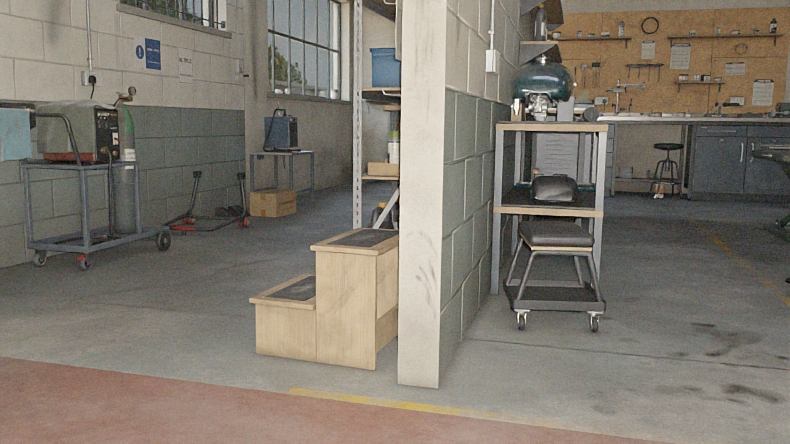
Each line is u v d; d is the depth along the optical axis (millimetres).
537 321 2723
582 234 2538
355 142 2973
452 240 2174
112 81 4352
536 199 3150
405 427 1758
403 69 1916
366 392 1985
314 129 7723
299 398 1936
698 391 2018
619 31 7873
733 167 7099
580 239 2524
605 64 8066
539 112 3740
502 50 3260
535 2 4017
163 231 4091
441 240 1954
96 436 1687
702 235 4934
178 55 5041
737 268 3790
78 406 1863
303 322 2228
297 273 3542
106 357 2252
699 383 2081
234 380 2065
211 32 5425
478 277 2813
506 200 3225
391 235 2358
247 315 2762
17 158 3030
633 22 7921
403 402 1916
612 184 7476
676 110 7919
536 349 2382
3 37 3513
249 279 3394
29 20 3673
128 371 2128
